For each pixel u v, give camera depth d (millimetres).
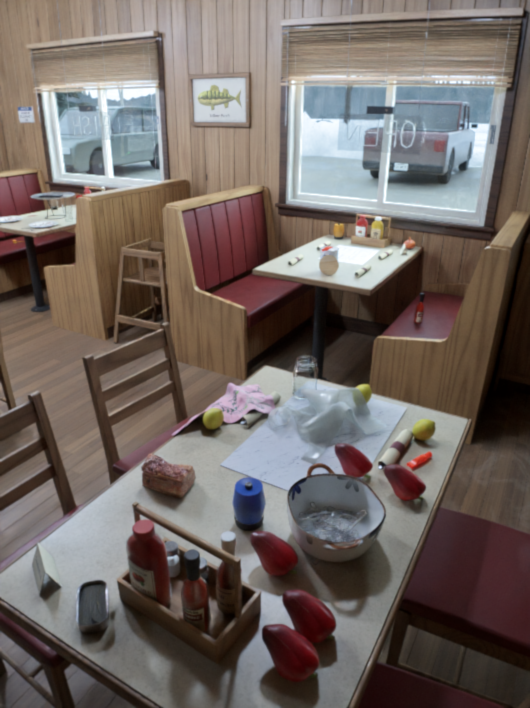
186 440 1526
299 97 3789
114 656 914
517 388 3335
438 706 1112
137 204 3983
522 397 3280
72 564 1103
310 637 915
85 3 4306
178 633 941
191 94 4109
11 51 4925
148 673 886
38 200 5353
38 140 5185
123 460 1920
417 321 3132
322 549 1067
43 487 2467
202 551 1144
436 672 1654
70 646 931
